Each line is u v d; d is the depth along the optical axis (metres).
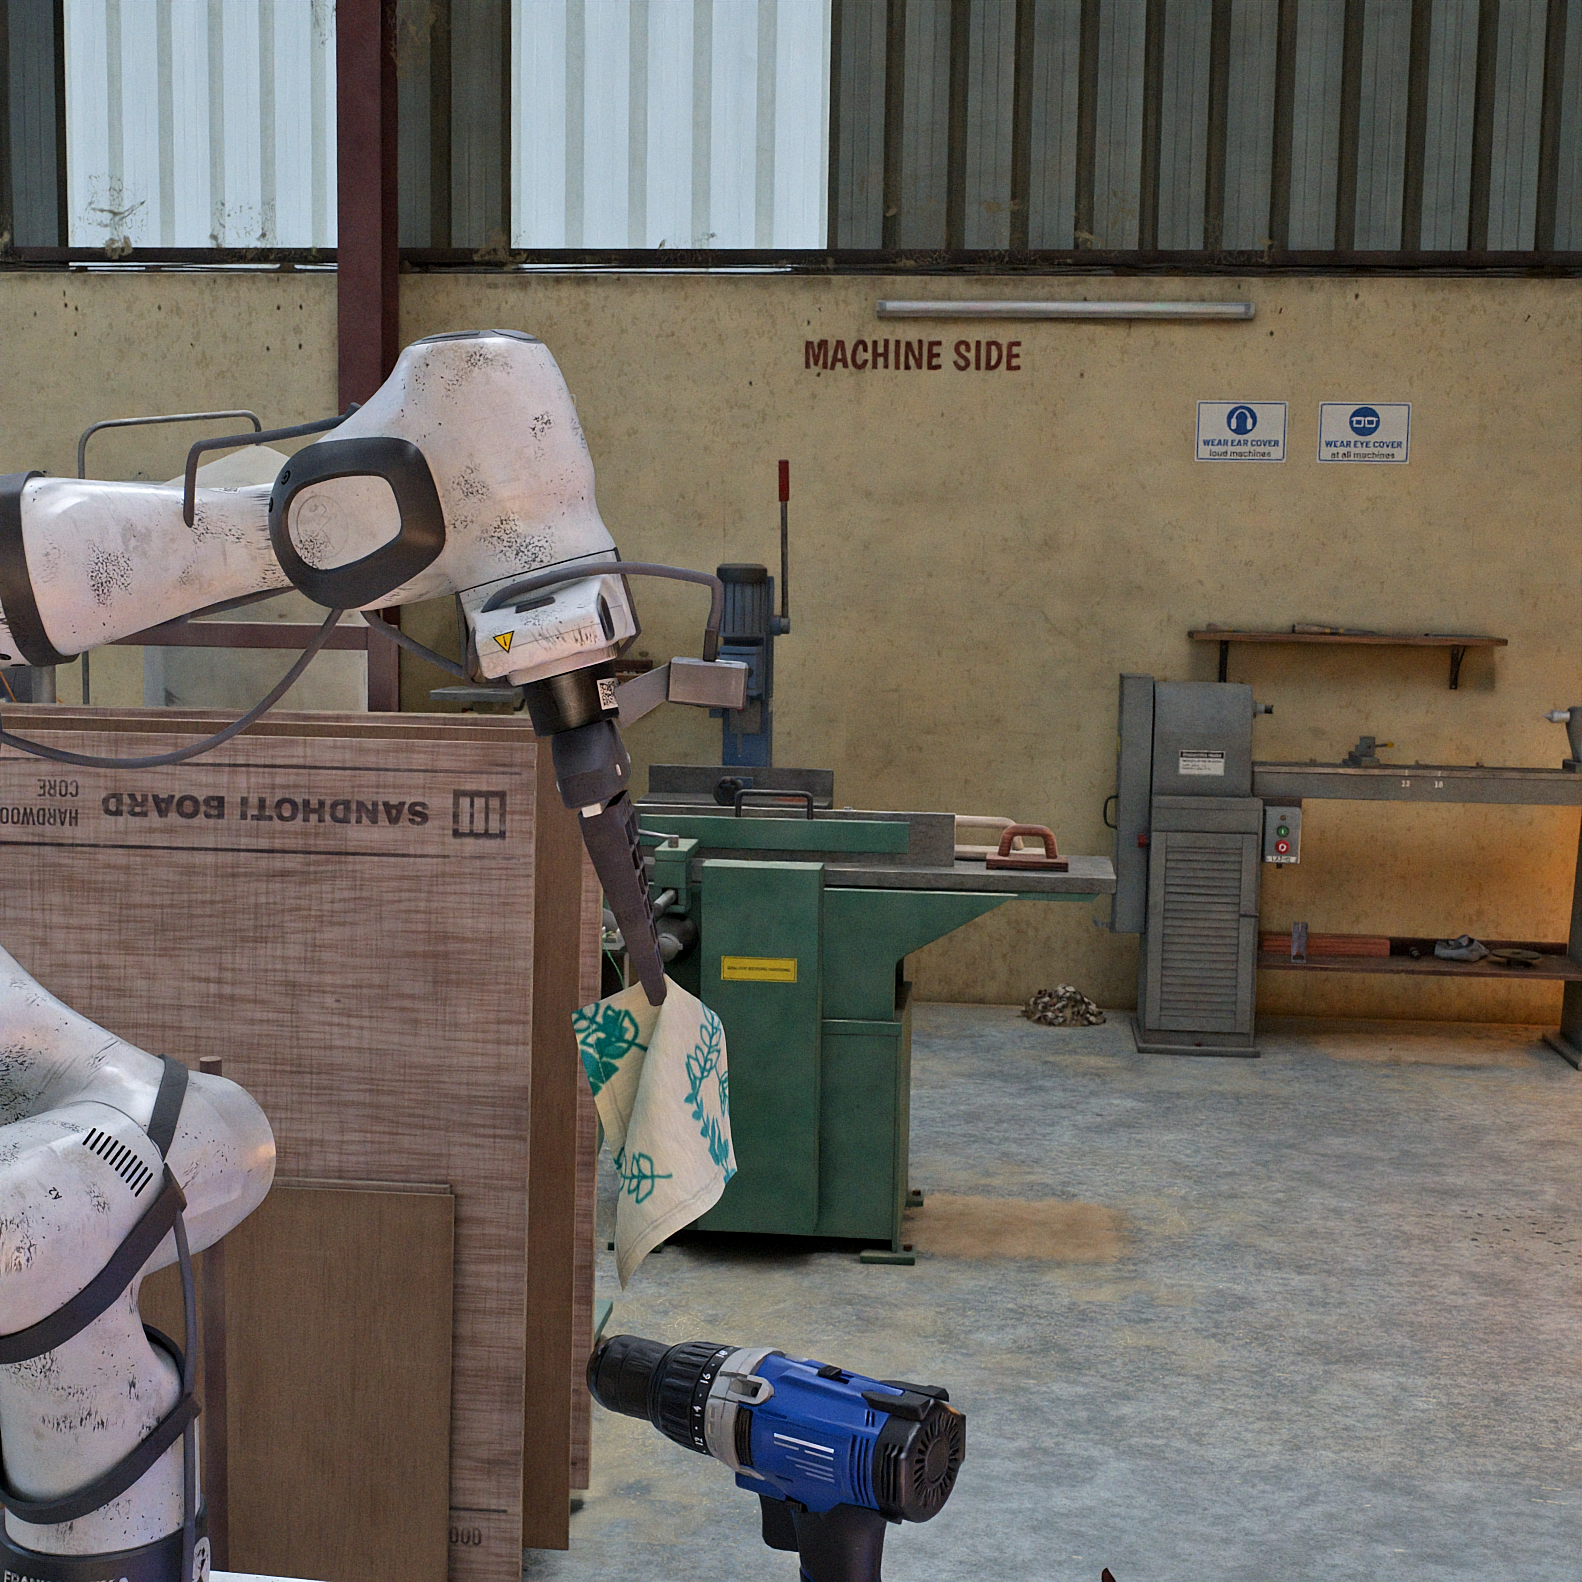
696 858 4.721
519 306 7.190
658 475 7.205
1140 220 7.058
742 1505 3.411
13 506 1.186
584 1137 3.331
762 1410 1.158
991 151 7.074
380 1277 2.908
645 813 4.685
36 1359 1.157
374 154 6.975
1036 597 7.120
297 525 1.114
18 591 1.182
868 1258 4.589
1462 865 7.073
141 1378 1.193
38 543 1.184
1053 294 7.006
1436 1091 6.192
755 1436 1.156
